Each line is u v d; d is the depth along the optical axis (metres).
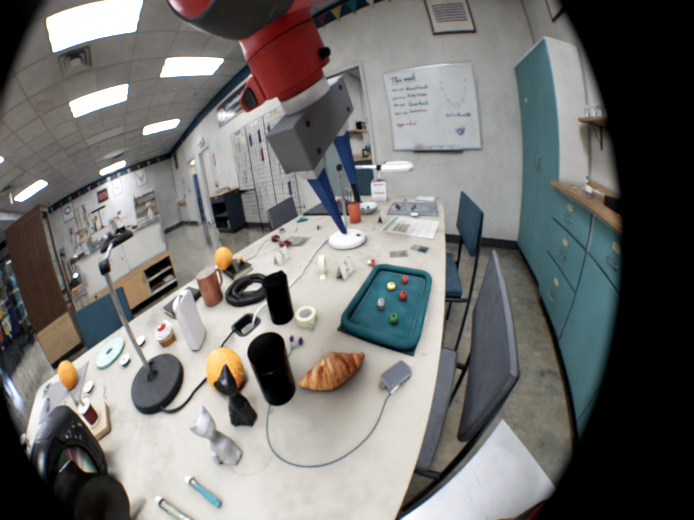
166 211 8.213
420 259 0.627
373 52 2.019
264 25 0.080
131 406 0.287
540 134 0.708
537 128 0.740
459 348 0.971
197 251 4.138
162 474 0.178
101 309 0.658
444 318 1.241
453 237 2.102
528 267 1.154
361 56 2.139
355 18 1.948
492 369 0.203
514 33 0.689
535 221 0.970
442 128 1.816
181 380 0.369
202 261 3.502
